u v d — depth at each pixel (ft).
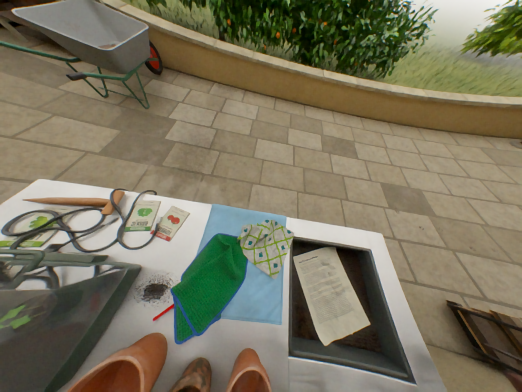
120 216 1.582
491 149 8.839
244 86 8.121
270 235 1.668
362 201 5.744
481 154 8.502
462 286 4.771
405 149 7.912
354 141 7.610
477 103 7.909
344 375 1.318
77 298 1.211
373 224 5.316
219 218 1.761
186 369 1.142
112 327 1.234
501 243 5.781
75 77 4.029
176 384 0.981
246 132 6.603
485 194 6.976
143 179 4.717
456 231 5.750
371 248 1.901
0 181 4.167
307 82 7.551
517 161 8.488
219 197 4.840
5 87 5.539
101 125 5.470
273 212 4.886
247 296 1.437
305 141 6.978
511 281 5.122
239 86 8.159
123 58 5.094
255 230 1.683
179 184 4.831
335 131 7.773
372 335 1.649
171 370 1.175
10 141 4.688
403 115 8.602
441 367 3.086
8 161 4.417
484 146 8.906
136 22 5.756
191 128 6.153
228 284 1.431
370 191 6.075
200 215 1.745
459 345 4.044
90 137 5.153
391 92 7.570
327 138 7.369
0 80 5.637
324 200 5.477
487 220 6.228
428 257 5.042
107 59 4.869
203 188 4.904
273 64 7.013
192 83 7.698
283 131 7.071
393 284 1.734
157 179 4.793
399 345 1.485
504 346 3.762
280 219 1.873
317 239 1.838
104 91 6.289
